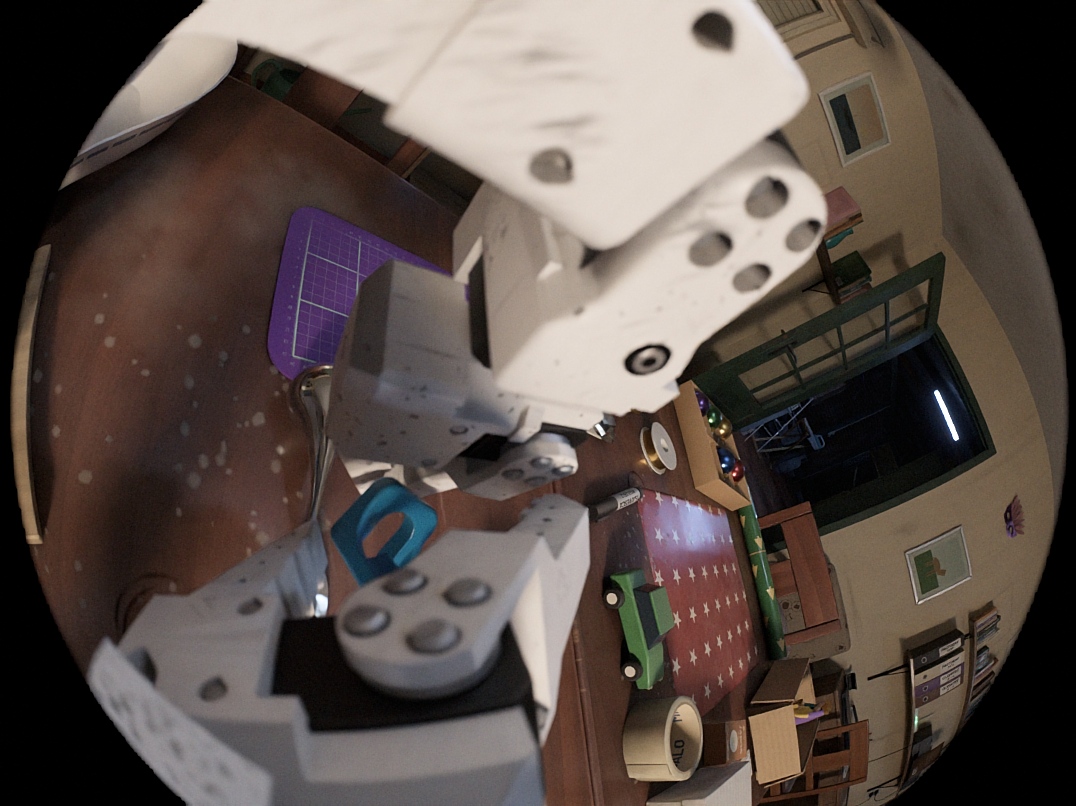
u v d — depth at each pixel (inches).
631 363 2.80
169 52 7.16
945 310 81.99
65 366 5.47
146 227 7.96
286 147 13.08
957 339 78.40
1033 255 35.57
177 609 2.01
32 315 4.10
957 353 77.91
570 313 2.42
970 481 68.94
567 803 10.83
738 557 33.60
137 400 7.00
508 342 2.82
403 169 24.81
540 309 2.54
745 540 36.71
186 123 9.46
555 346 2.59
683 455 31.87
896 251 92.06
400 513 11.66
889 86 50.34
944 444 166.49
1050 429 47.18
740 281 2.39
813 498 431.09
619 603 16.55
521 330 2.70
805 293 106.96
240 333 9.73
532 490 16.58
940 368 133.36
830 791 50.44
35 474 4.12
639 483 24.03
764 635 32.27
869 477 444.03
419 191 18.89
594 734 13.27
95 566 4.98
